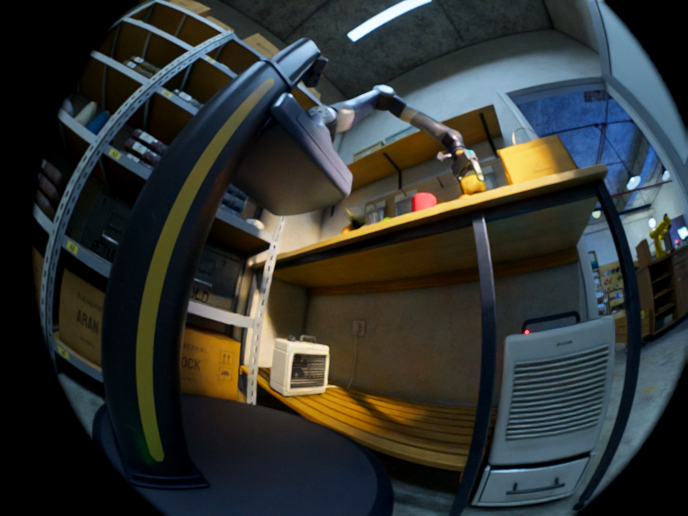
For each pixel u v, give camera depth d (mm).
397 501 263
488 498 166
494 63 1193
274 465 192
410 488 324
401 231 592
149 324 119
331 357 1167
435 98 1488
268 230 1343
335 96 2283
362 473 215
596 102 1281
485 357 333
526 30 997
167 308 144
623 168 1933
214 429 229
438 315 888
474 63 1355
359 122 2148
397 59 1901
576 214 395
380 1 1171
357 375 1011
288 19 1327
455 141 690
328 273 1079
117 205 350
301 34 1560
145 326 114
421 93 1648
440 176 1146
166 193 152
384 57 1893
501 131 949
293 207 564
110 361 61
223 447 185
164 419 89
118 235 355
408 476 395
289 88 345
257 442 249
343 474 207
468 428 427
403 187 1325
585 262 524
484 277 398
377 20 1076
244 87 239
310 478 181
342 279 1166
